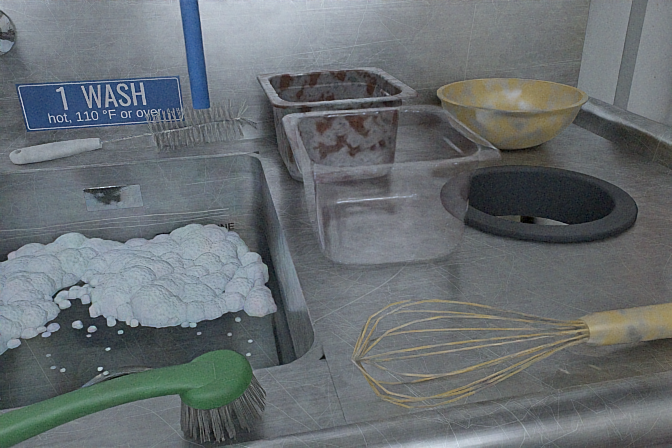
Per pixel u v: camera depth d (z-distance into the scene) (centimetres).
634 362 40.3
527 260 53.1
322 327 44.5
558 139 84.0
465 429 30.1
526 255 53.9
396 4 84.0
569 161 75.8
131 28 78.2
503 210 73.3
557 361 40.5
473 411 31.0
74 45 77.6
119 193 80.0
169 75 81.5
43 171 77.1
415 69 88.4
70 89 79.6
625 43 99.8
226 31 80.8
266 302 66.8
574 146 81.1
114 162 78.8
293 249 55.8
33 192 77.9
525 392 37.8
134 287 67.7
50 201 78.8
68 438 35.2
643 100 104.9
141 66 80.3
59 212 79.6
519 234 56.6
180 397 34.2
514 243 56.0
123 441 34.8
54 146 78.6
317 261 53.6
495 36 88.9
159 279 68.9
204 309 66.1
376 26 84.7
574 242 56.0
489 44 89.2
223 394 33.3
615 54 100.3
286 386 38.7
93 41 77.9
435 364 40.4
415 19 85.4
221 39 81.0
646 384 32.7
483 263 52.7
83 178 78.5
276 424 35.7
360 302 47.4
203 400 33.2
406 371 39.8
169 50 80.2
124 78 80.4
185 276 70.9
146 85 81.3
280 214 63.0
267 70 83.9
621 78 102.2
